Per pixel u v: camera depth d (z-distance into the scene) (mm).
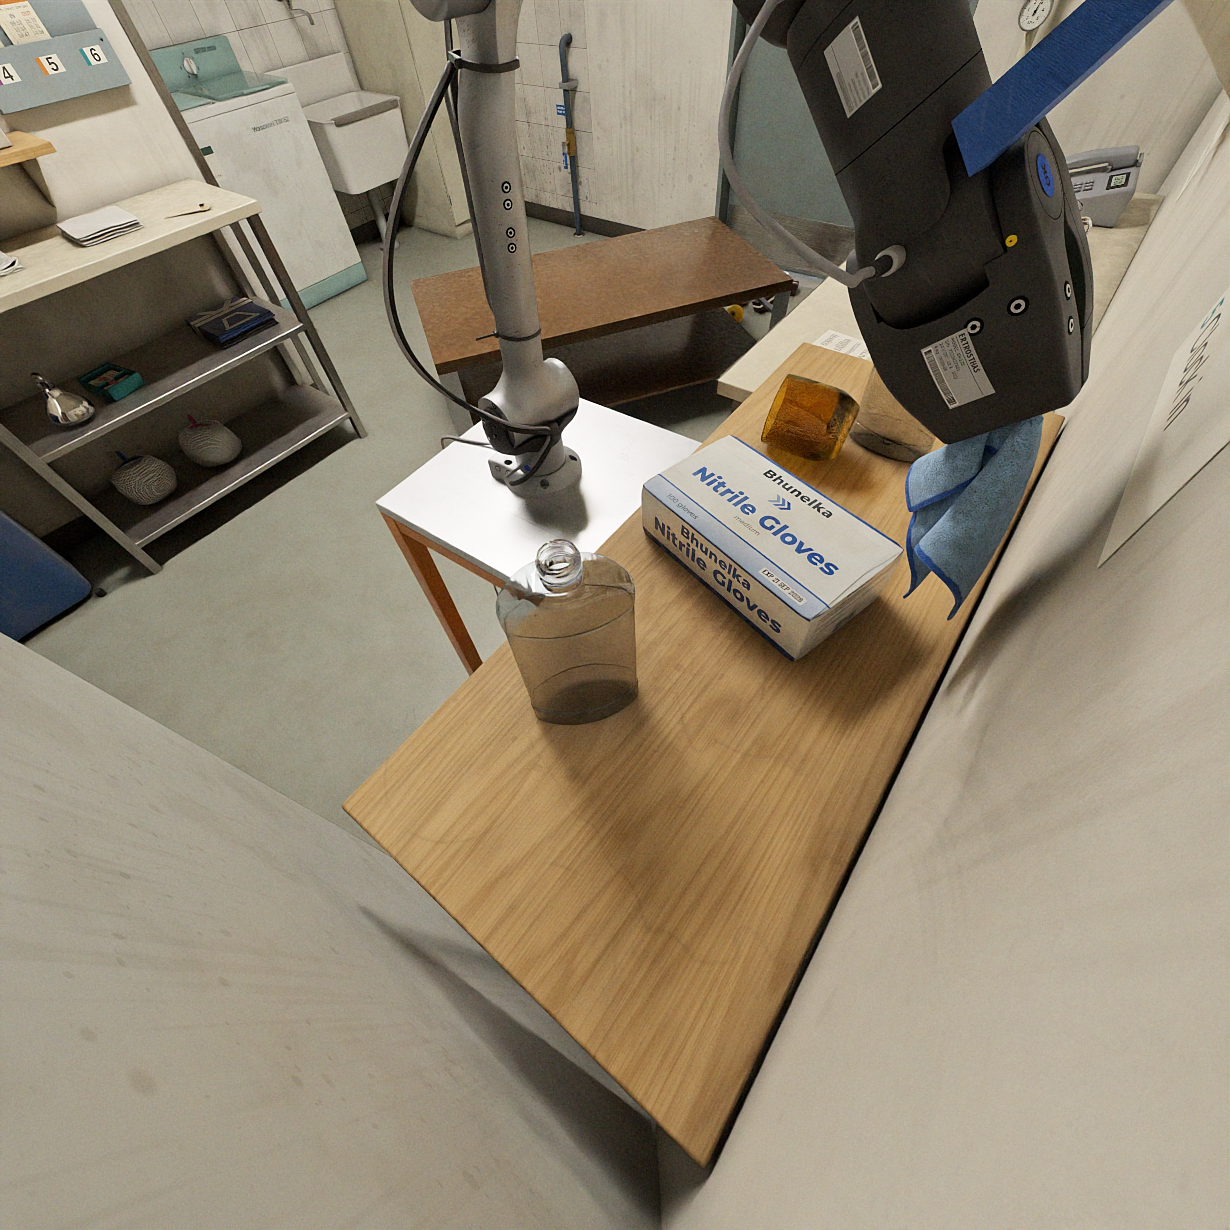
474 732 462
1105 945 116
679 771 432
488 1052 376
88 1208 102
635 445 766
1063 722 196
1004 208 239
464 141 441
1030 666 267
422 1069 268
